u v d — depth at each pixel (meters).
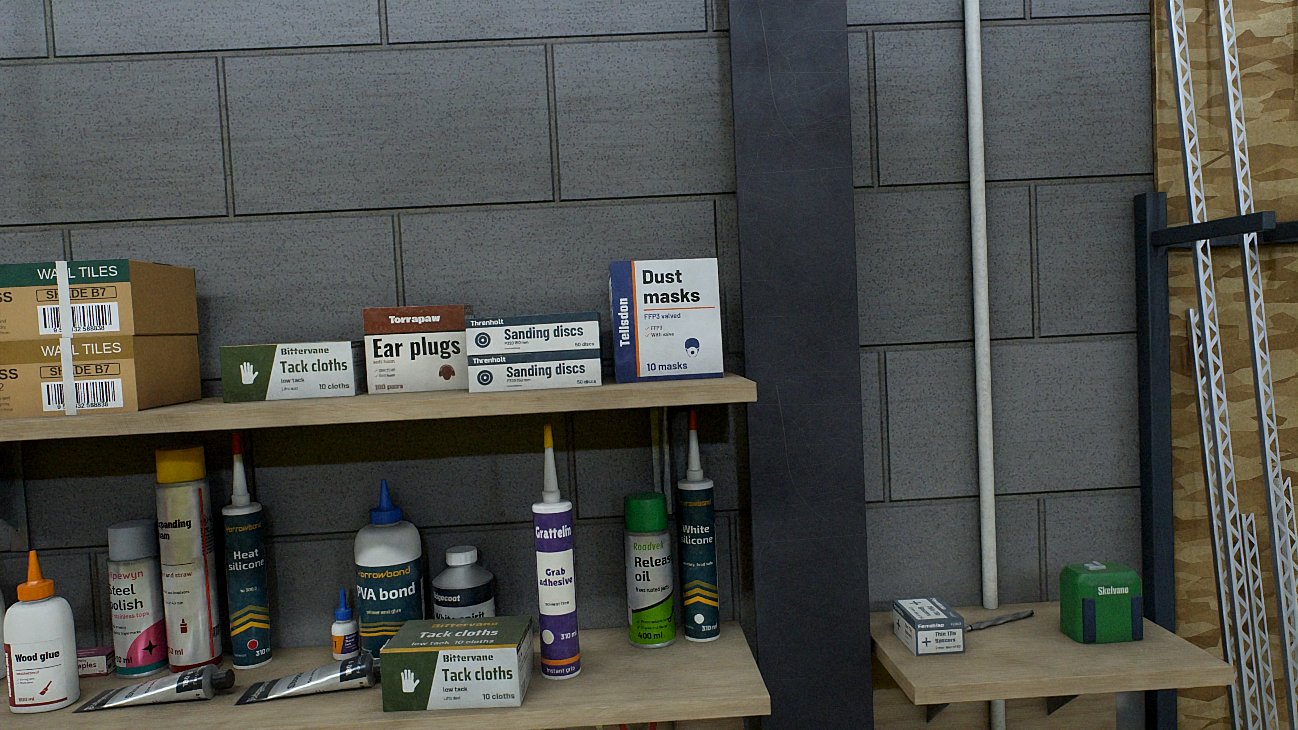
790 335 1.116
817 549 1.130
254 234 1.204
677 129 1.217
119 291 1.000
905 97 1.226
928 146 1.230
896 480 1.251
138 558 1.143
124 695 1.056
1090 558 1.266
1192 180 1.166
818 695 1.139
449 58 1.202
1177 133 1.229
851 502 1.128
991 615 1.218
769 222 1.108
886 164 1.229
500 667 0.998
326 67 1.197
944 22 1.223
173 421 0.956
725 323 1.232
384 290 1.214
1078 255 1.245
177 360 1.105
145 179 1.196
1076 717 1.263
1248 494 1.258
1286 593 1.143
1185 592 1.261
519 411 0.968
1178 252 1.237
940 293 1.241
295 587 1.229
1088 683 1.006
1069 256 1.244
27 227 1.193
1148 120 1.239
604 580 1.244
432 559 1.234
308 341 1.214
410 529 1.156
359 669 1.063
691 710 0.991
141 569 1.143
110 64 1.187
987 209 1.237
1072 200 1.241
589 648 1.170
